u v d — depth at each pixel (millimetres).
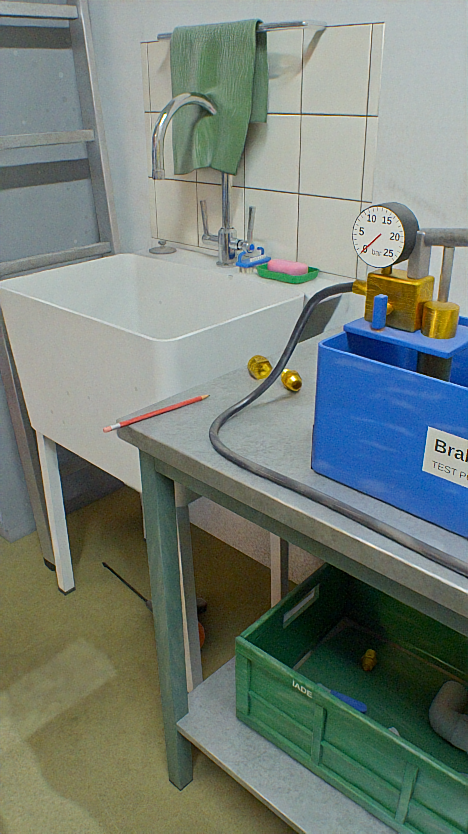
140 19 1490
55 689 1477
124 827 1189
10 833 1176
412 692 1202
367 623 1345
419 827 947
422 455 661
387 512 705
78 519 2071
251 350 1202
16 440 1712
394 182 1199
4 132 1565
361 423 702
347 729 979
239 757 1101
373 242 692
